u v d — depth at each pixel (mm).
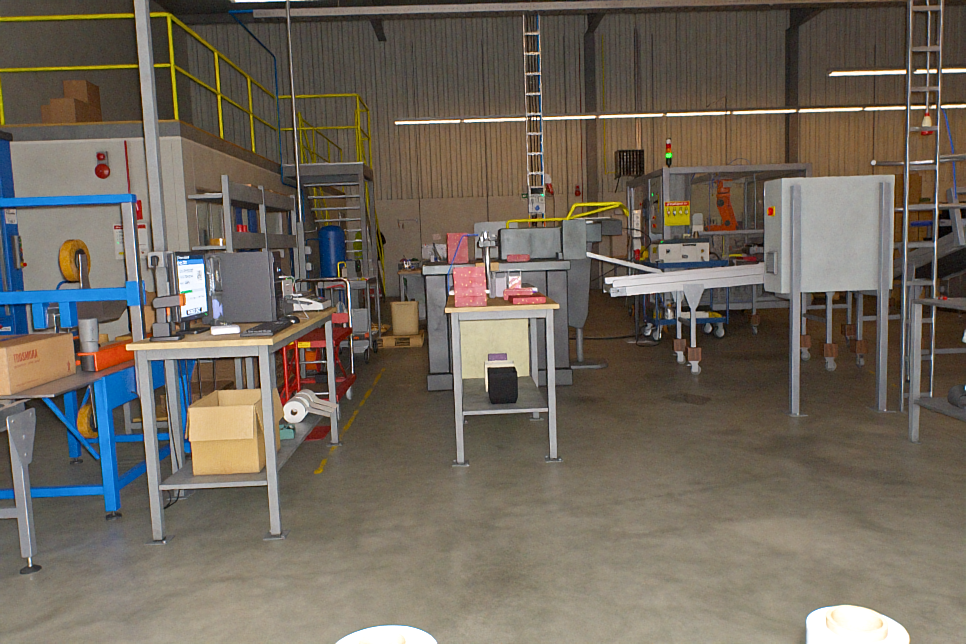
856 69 13204
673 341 7212
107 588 2771
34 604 2662
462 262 6556
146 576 2864
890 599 2478
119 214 7747
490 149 18550
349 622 2456
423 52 18255
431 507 3513
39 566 2968
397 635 796
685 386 6151
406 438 4799
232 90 18157
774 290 5139
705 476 3823
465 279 4103
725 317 8856
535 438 4686
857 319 6696
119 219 7753
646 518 3278
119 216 7749
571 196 18703
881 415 4950
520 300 4160
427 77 18291
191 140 8001
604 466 4054
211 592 2709
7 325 6679
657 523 3215
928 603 2442
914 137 18881
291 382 5849
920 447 4192
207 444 3287
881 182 4947
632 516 3307
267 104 18220
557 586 2661
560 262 6255
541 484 3790
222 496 3779
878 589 2550
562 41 18305
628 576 2719
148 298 4916
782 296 5143
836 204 4977
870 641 762
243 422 3265
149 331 5027
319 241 13817
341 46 18174
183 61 17765
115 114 14127
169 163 7711
